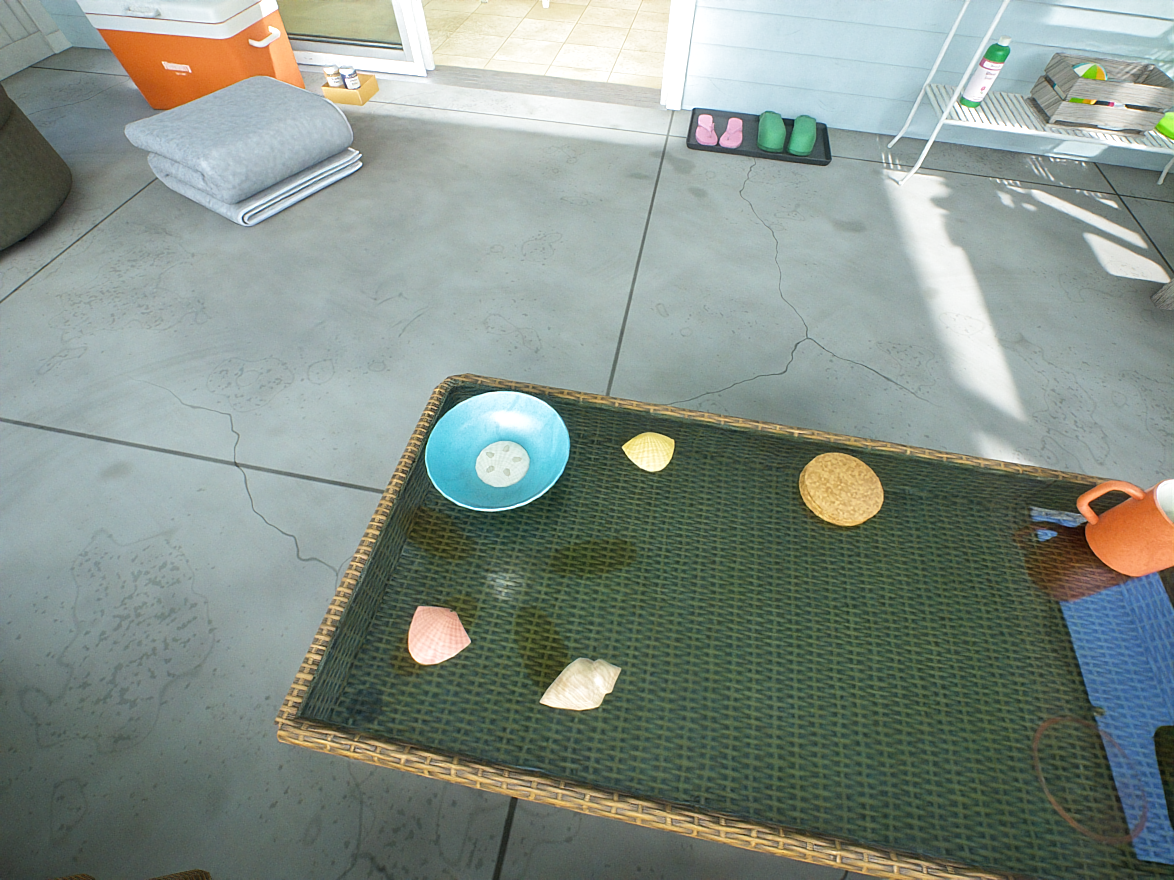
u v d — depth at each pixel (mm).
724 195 1808
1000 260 1645
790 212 1761
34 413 1192
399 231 1632
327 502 1085
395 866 751
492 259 1565
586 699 452
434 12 2777
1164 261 1677
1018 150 2072
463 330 1388
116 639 916
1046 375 1360
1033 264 1639
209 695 871
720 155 1969
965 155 2039
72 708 852
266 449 1155
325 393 1251
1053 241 1718
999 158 2036
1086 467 1195
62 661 892
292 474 1121
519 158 1911
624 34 2665
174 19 1749
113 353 1306
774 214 1750
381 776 814
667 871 758
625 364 1335
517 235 1638
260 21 1901
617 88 2274
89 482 1094
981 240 1705
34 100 2092
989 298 1534
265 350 1326
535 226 1668
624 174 1868
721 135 2054
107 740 828
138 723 843
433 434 593
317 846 761
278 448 1158
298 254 1553
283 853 755
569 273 1537
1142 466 1201
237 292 1449
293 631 935
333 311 1416
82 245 1553
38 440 1150
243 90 1697
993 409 1287
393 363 1313
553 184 1815
